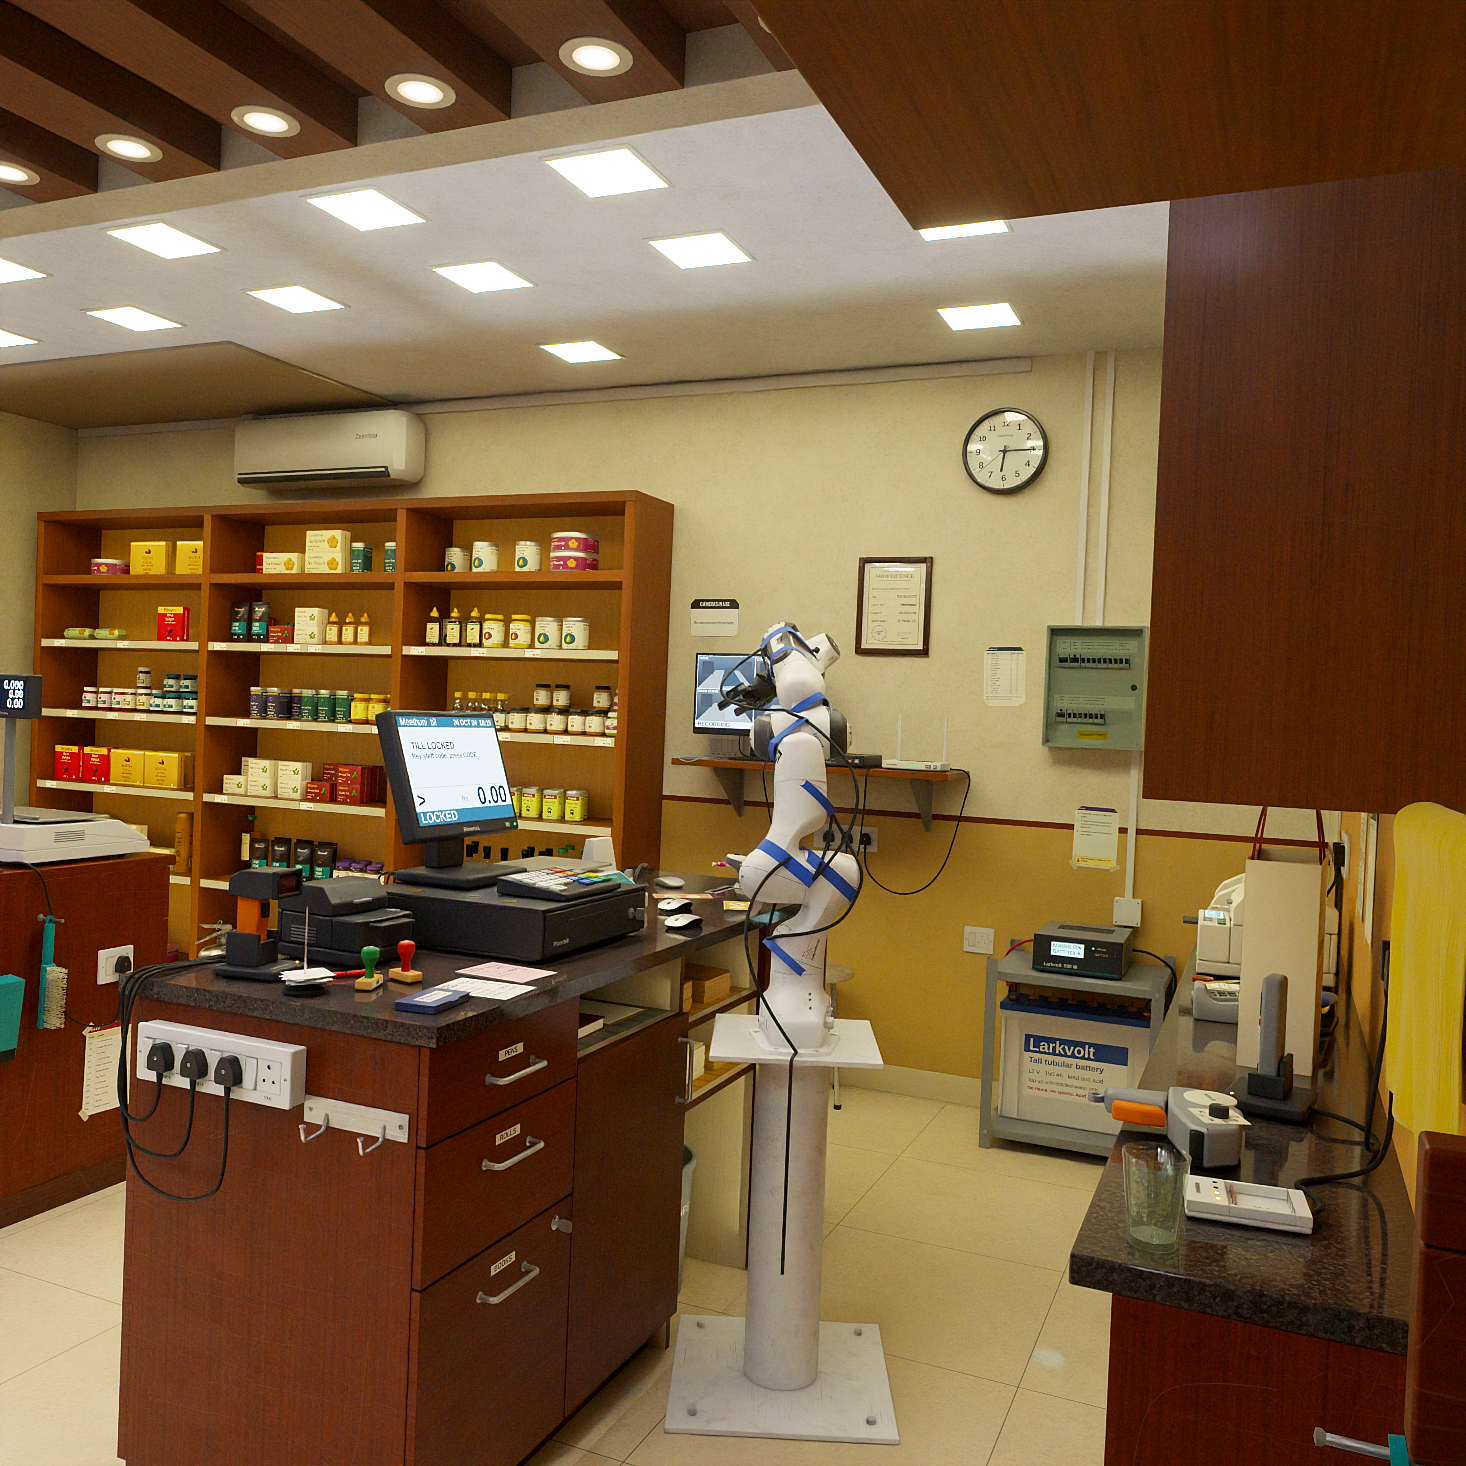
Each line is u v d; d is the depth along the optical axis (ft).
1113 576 14.159
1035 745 14.503
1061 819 14.385
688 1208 9.709
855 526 15.375
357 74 7.763
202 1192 6.683
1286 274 3.527
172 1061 6.574
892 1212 11.491
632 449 16.608
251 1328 6.546
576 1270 7.524
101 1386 8.102
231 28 7.724
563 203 10.649
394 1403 6.178
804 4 0.862
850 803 15.396
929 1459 7.675
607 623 16.707
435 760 8.401
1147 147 1.053
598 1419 7.959
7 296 13.847
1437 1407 0.942
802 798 8.431
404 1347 6.154
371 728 16.967
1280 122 1.001
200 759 18.199
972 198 1.170
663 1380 8.453
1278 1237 3.939
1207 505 3.610
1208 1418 3.606
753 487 15.915
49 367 16.682
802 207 10.527
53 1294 9.297
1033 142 1.052
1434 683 3.381
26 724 20.110
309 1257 6.392
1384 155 1.050
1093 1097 5.036
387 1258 6.196
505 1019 6.584
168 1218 6.781
